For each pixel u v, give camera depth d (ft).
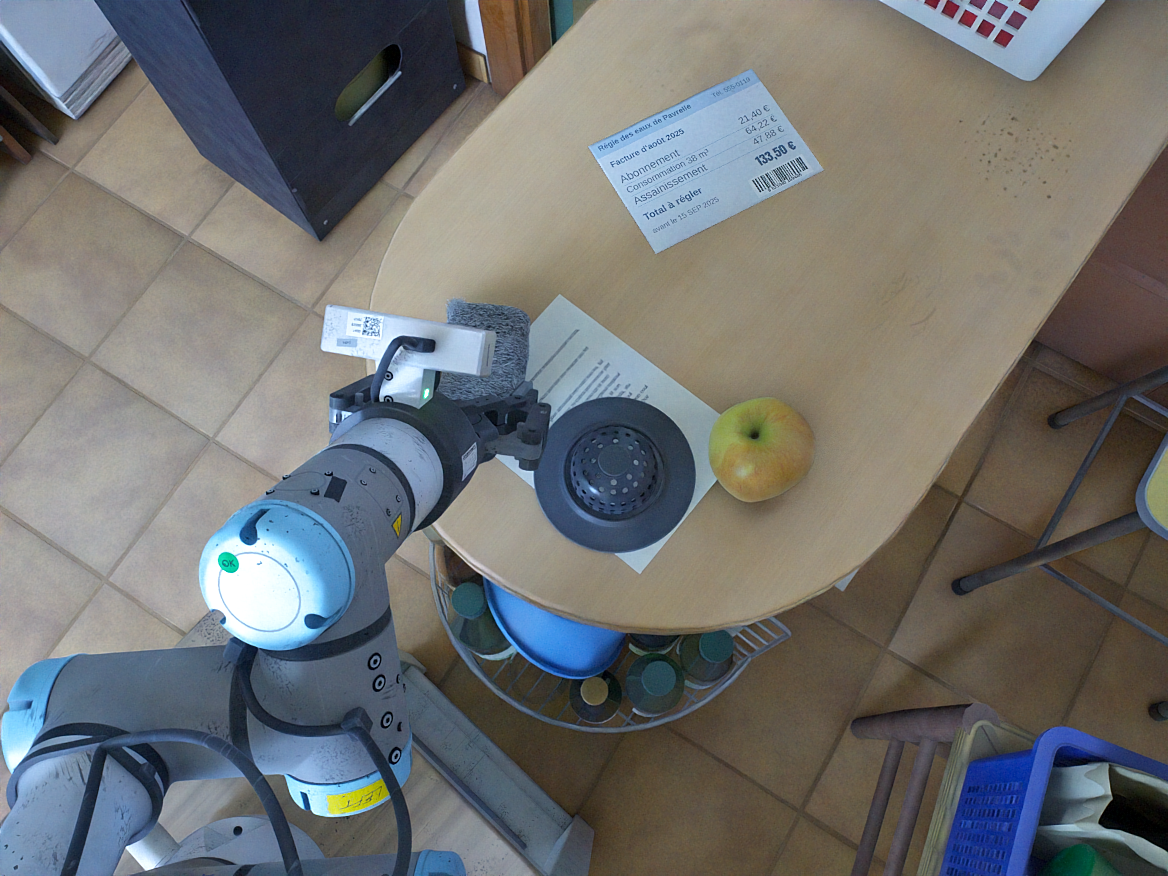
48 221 5.334
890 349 2.277
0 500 4.851
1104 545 4.653
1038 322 2.292
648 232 2.385
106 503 4.833
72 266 5.245
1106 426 4.137
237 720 1.433
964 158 2.430
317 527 1.316
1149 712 4.409
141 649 4.607
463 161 2.461
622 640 3.608
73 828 1.270
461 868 1.763
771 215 2.393
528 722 4.465
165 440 4.927
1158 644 4.506
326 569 1.290
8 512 4.833
